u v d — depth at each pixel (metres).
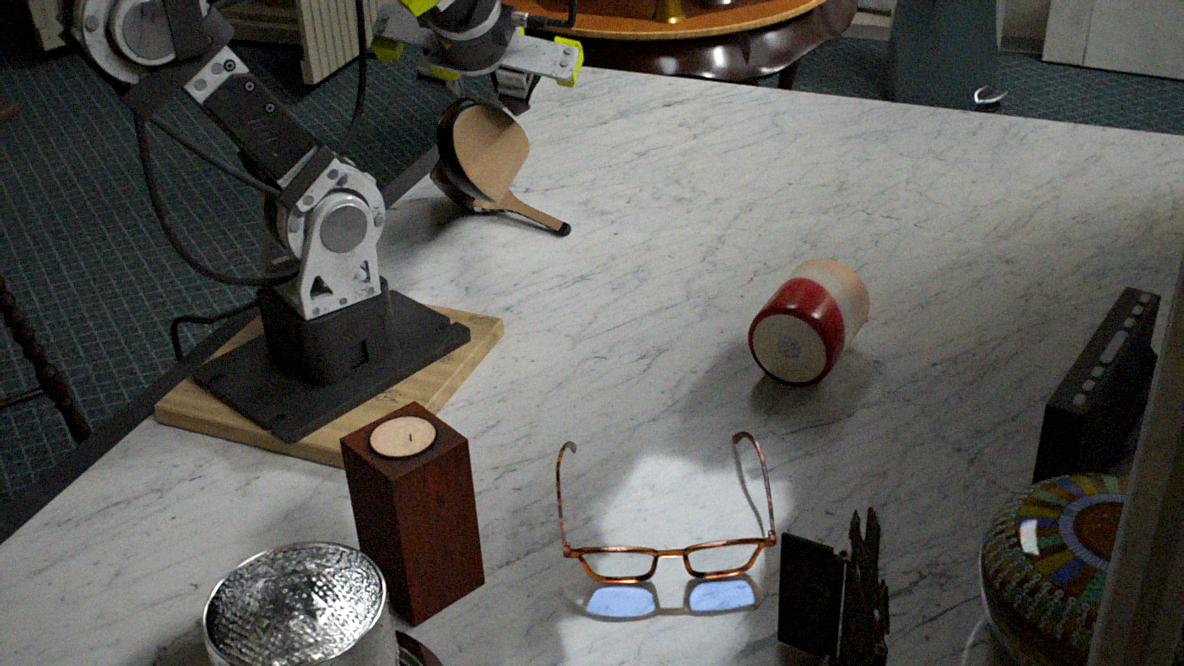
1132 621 0.361
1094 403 0.815
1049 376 0.987
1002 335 1.037
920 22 3.352
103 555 0.861
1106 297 1.078
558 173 1.319
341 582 0.737
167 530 0.879
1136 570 0.347
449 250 1.193
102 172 3.380
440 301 1.117
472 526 0.793
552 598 0.810
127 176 3.353
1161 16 3.517
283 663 0.761
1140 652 0.366
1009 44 3.862
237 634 0.723
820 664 0.755
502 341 1.060
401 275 1.158
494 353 1.045
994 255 1.144
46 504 0.913
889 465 0.905
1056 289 1.092
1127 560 0.346
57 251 3.023
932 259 1.142
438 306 1.078
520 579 0.825
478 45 0.970
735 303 1.094
